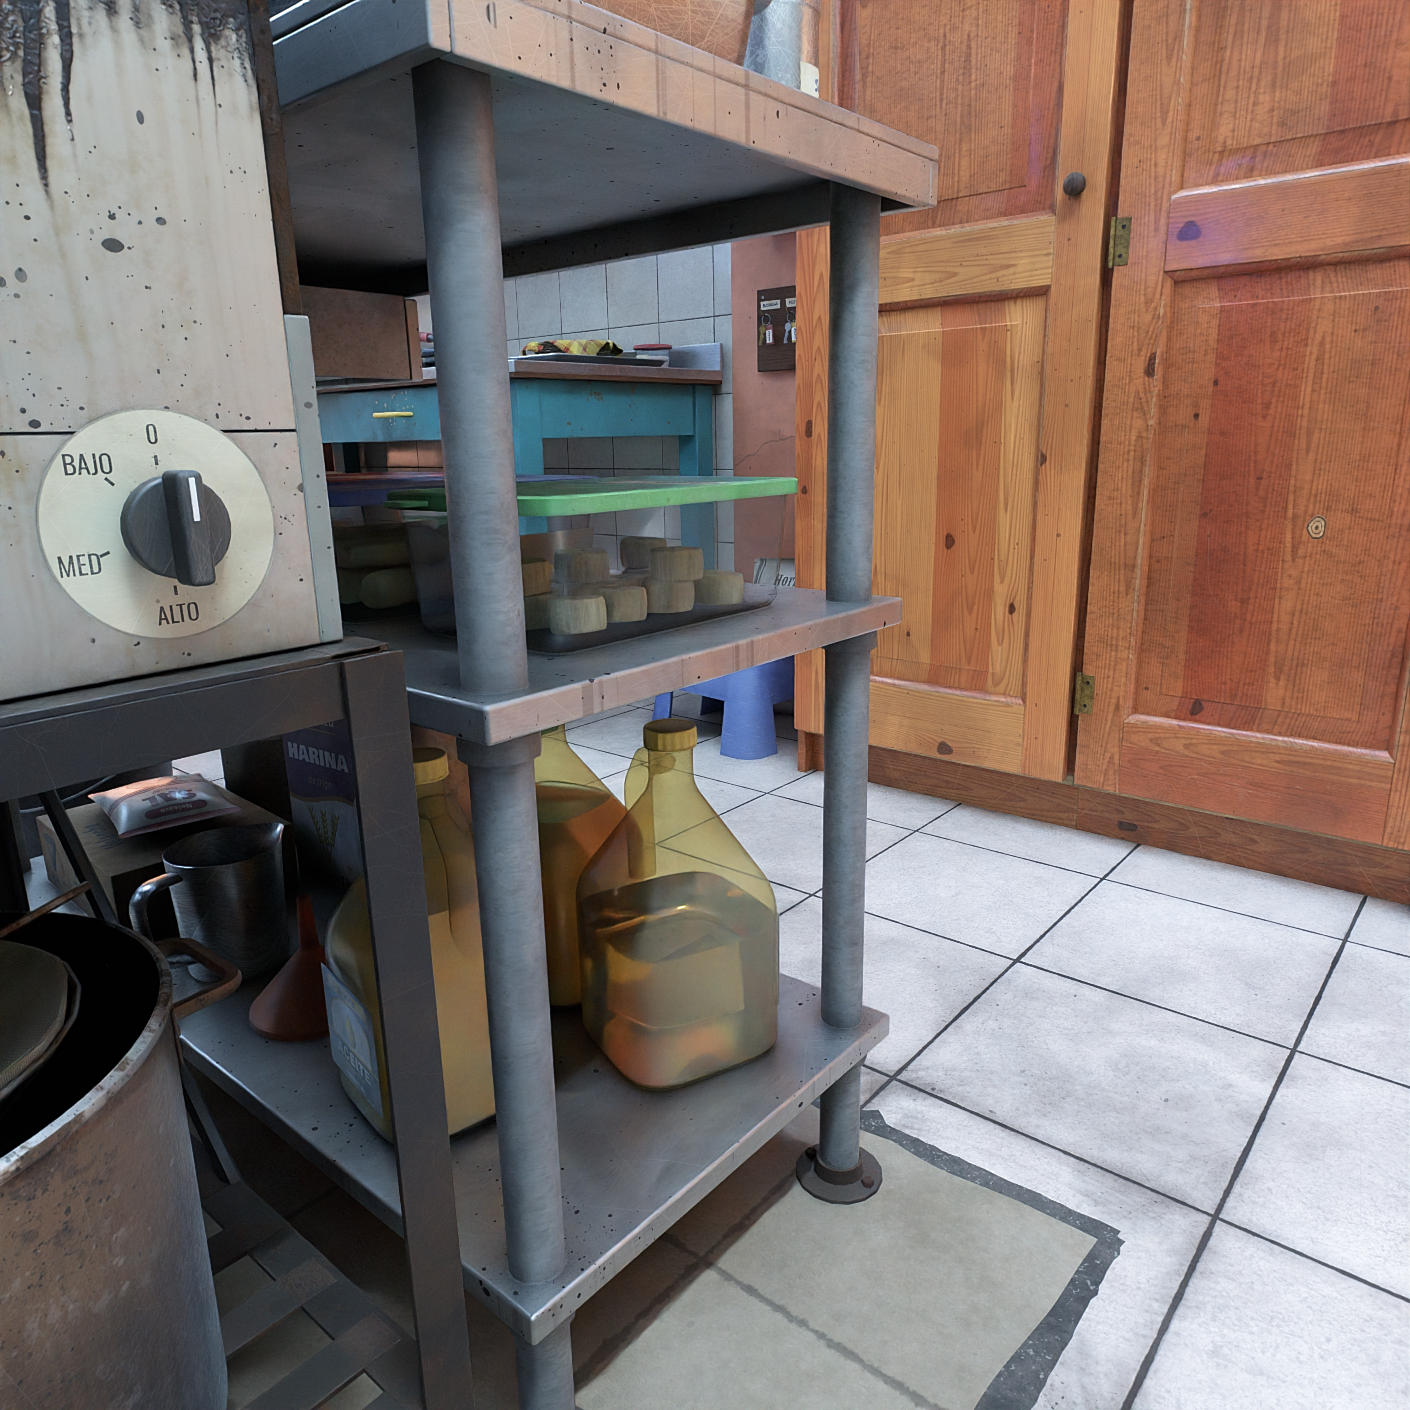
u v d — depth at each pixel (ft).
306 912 3.114
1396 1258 2.857
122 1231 1.532
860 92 5.691
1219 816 5.411
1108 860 5.515
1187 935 4.688
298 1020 3.041
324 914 3.835
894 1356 2.588
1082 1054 3.816
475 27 1.479
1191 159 4.751
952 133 5.409
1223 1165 3.230
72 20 1.228
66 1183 1.422
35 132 1.216
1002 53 5.164
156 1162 1.629
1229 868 5.384
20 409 1.246
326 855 4.037
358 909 2.575
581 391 7.883
